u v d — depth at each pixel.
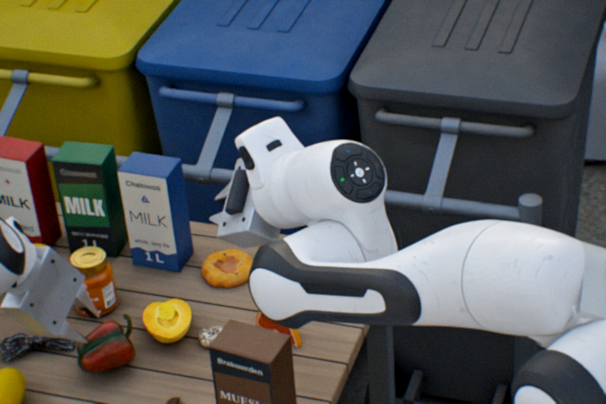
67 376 2.218
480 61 2.807
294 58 2.882
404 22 2.976
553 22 2.924
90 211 2.424
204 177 2.802
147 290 2.388
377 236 1.539
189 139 3.053
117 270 2.441
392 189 2.955
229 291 2.370
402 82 2.794
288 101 2.902
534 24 2.916
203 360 2.227
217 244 2.485
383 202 1.538
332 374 2.178
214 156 2.823
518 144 2.784
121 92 3.046
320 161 1.514
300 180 1.538
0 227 1.915
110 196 2.411
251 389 1.971
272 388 1.950
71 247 2.484
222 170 2.801
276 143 1.632
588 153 4.074
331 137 2.939
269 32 2.968
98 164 2.360
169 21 3.082
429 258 1.370
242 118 2.969
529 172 2.816
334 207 1.519
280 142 1.634
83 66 3.004
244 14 3.046
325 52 2.895
